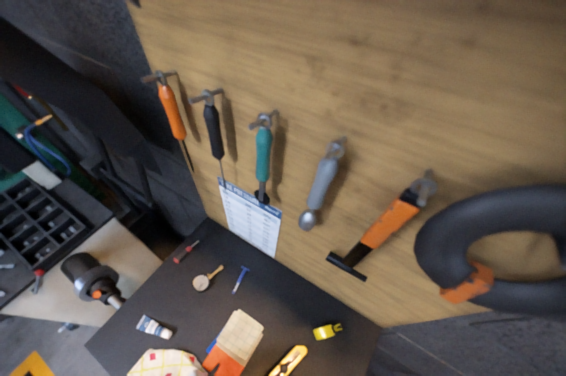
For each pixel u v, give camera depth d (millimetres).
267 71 256
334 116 248
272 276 680
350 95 222
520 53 143
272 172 388
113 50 439
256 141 295
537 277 245
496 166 194
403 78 188
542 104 154
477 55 155
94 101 360
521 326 336
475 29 147
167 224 1571
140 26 321
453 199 237
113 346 585
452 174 220
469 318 393
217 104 345
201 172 559
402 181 256
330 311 626
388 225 269
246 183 468
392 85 196
